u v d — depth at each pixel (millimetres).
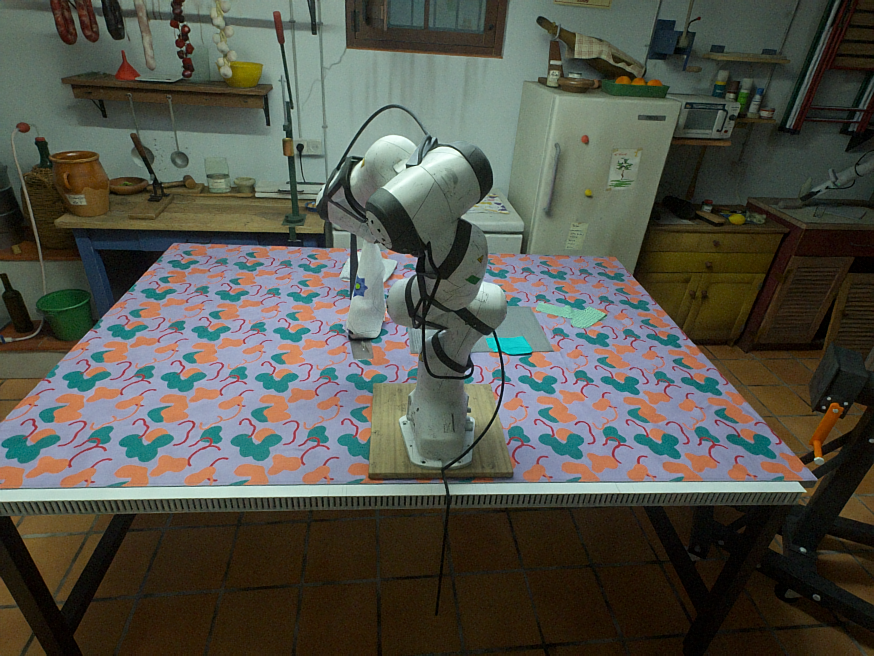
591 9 2613
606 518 2094
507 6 2600
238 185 2726
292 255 2126
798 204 3002
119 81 2357
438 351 1121
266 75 2604
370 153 845
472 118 2817
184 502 1076
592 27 2655
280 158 2815
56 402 1286
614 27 2667
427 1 2570
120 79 2398
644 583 1860
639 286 2080
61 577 1748
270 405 1324
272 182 2757
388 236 779
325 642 1619
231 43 2519
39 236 2573
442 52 2659
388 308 1081
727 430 1354
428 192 770
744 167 3063
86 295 2613
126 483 1087
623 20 2655
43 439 1179
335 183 999
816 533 1813
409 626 1677
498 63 2692
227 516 1990
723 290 3057
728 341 3318
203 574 1785
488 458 1188
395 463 1157
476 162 796
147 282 1848
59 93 2550
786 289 3005
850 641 1734
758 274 3020
